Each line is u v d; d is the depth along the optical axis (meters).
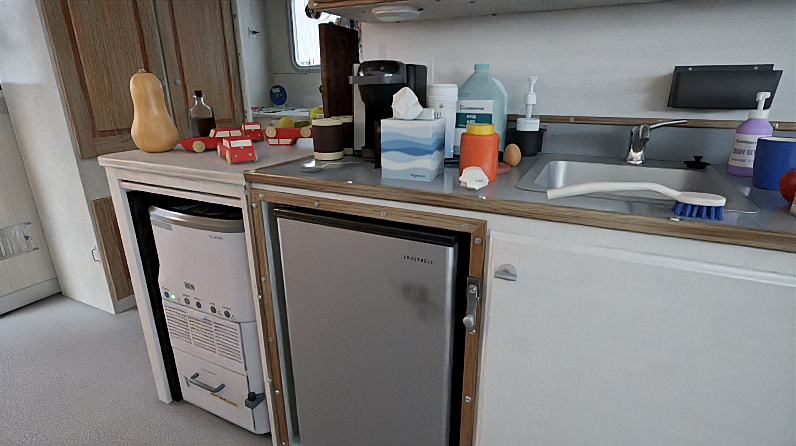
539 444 0.819
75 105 1.791
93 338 1.898
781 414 0.614
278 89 3.124
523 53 1.192
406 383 0.937
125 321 2.032
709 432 0.667
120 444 1.339
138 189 1.212
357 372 0.997
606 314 0.686
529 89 1.151
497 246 0.738
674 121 1.013
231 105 2.548
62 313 2.106
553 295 0.718
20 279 2.136
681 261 0.619
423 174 0.892
